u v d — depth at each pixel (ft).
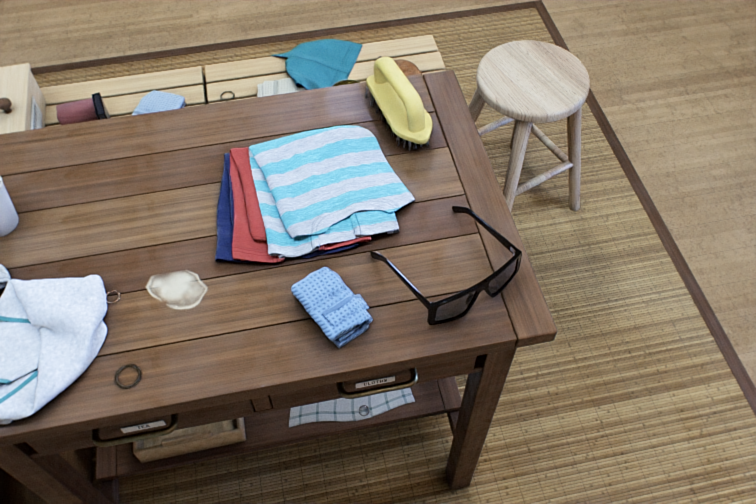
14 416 2.691
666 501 4.901
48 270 3.146
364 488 4.958
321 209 3.225
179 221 3.299
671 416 5.255
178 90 5.237
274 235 3.170
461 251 3.197
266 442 4.478
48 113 5.103
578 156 5.832
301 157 3.372
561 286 5.909
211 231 3.265
